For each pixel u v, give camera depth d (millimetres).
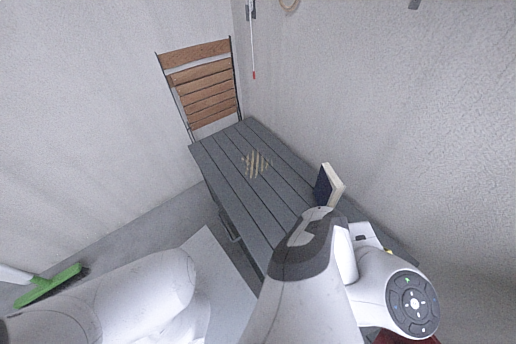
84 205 1024
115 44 745
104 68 764
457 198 467
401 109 487
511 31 302
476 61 347
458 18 343
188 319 425
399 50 437
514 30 300
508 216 402
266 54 861
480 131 382
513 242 413
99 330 186
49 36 631
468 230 477
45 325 151
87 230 1119
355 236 372
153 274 269
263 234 659
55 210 945
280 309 120
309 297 123
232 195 771
